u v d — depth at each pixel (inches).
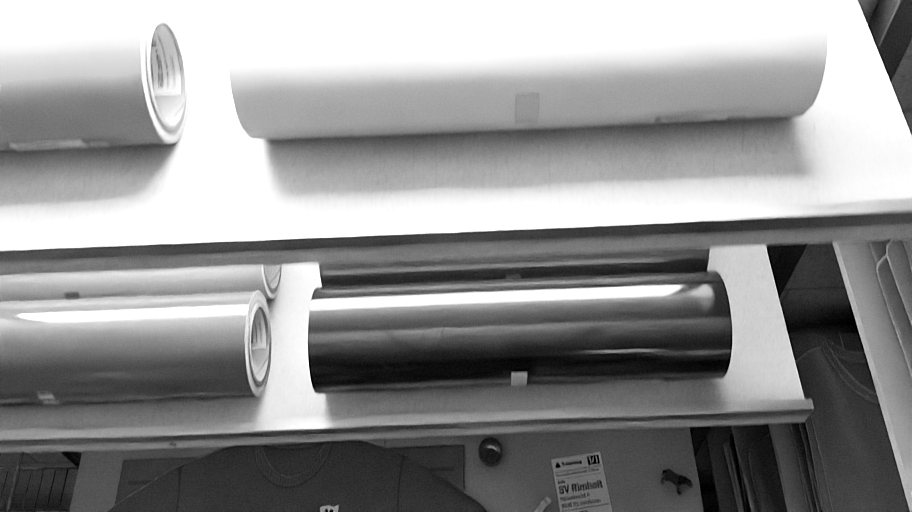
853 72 28.05
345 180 26.15
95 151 27.05
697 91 24.39
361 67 23.89
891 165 25.89
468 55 23.84
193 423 36.32
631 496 56.36
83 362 33.78
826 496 42.69
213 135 27.29
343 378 34.11
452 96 24.28
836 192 25.39
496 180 26.00
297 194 25.90
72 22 24.39
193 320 34.11
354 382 34.29
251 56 23.85
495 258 36.44
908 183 25.50
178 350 33.76
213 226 25.32
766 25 23.79
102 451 59.06
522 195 25.66
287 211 25.56
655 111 24.97
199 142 27.14
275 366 37.67
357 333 33.67
